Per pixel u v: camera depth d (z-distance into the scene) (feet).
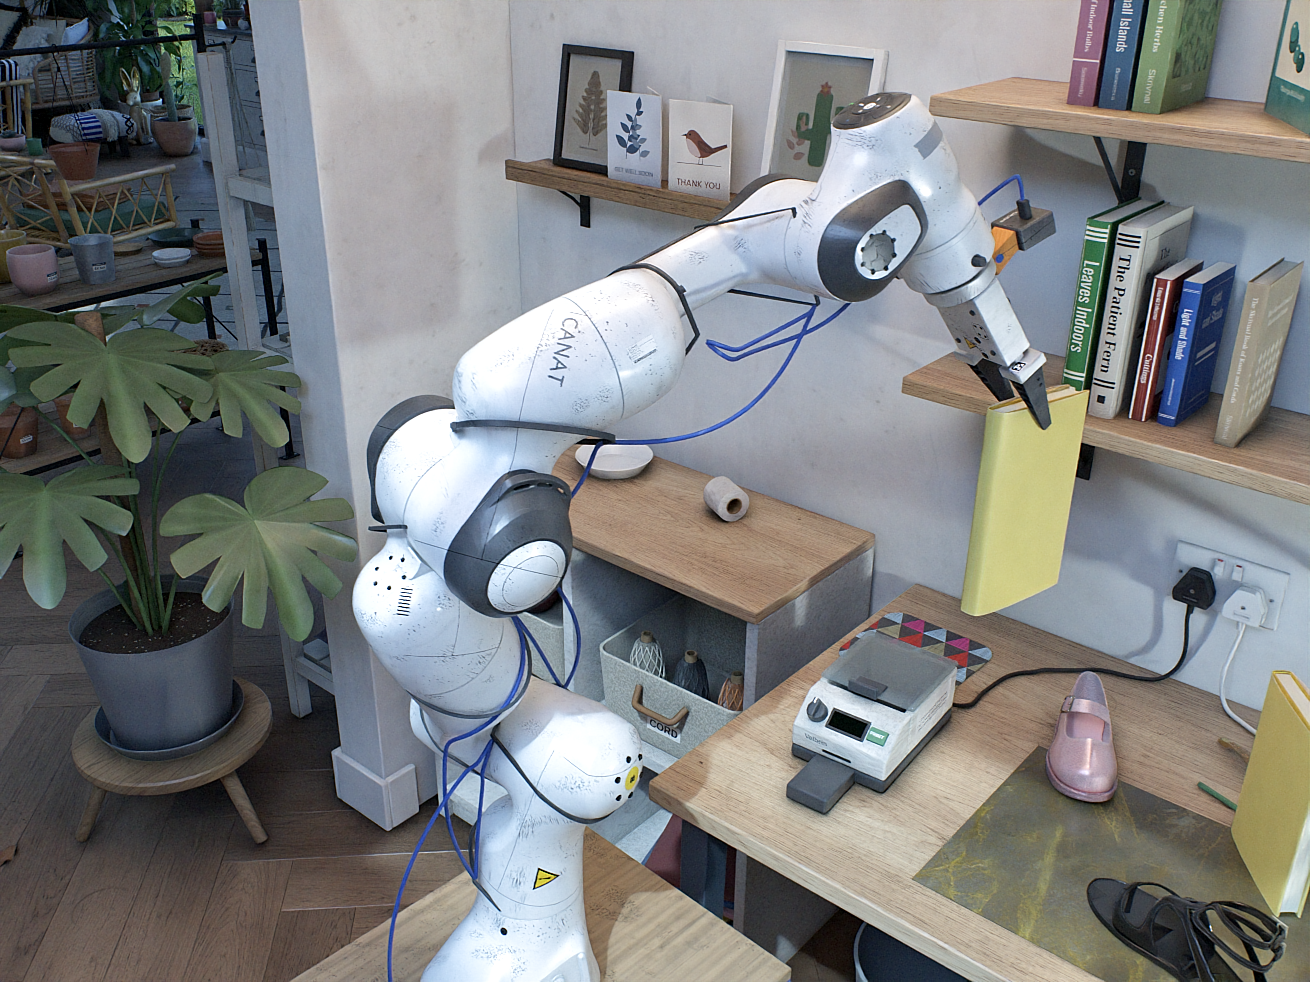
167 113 29.216
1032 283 5.752
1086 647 6.104
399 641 3.343
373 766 8.395
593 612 7.104
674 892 4.996
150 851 8.288
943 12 5.604
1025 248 3.872
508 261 7.867
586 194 6.875
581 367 3.124
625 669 6.913
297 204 6.848
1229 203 5.090
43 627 10.748
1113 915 4.418
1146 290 4.955
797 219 3.540
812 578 6.327
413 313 7.402
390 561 3.376
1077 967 4.302
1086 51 4.690
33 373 7.272
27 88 26.222
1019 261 5.758
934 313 6.132
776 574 6.326
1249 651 5.657
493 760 3.966
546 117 7.375
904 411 6.431
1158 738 5.458
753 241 3.712
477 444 3.182
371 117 6.786
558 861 4.156
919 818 4.981
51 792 8.815
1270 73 4.840
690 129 6.361
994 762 5.302
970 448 6.250
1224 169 5.060
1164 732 5.497
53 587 6.315
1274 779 4.532
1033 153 5.549
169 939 7.604
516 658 3.661
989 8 5.464
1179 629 5.842
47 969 7.388
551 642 7.299
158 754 7.908
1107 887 4.598
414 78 6.926
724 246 3.713
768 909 7.063
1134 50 4.579
